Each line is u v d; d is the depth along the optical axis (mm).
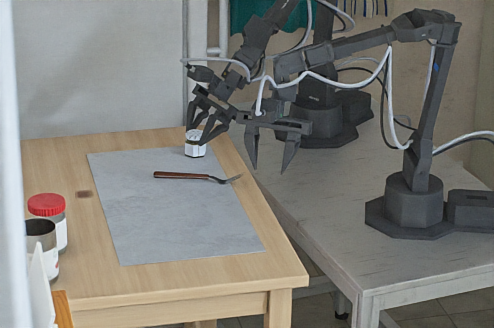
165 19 3134
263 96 4001
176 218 2581
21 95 3135
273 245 2485
